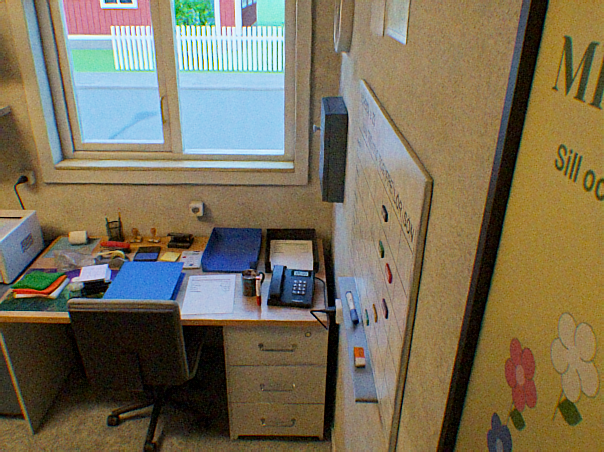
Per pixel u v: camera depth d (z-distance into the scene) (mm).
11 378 2308
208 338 2955
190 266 2358
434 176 696
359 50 1546
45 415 2471
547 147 369
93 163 2514
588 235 315
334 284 2410
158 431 2400
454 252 605
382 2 1122
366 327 1250
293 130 2521
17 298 2118
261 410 2257
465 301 563
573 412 328
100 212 2607
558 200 352
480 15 524
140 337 1943
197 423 2405
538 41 381
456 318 594
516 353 416
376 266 1110
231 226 2643
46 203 2584
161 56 2383
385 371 983
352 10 1697
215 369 2795
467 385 533
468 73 561
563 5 346
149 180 2511
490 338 472
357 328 1300
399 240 869
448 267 628
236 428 2307
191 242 2571
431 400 695
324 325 1856
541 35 378
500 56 472
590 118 314
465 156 569
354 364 1177
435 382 677
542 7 371
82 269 2249
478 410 499
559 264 350
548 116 367
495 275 463
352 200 1695
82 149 2583
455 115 606
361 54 1497
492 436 462
